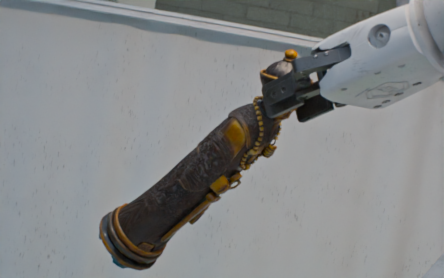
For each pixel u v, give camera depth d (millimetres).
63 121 1532
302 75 717
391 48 671
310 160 1606
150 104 1558
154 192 869
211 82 1574
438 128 1638
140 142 1563
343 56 702
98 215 1547
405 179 1623
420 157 1633
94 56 1535
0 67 1514
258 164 1588
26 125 1522
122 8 1503
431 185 1642
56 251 1548
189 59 1560
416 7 678
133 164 1566
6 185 1528
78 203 1545
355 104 748
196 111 1574
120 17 1531
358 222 1630
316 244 1614
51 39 1517
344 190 1615
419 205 1644
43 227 1537
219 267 1587
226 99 1578
